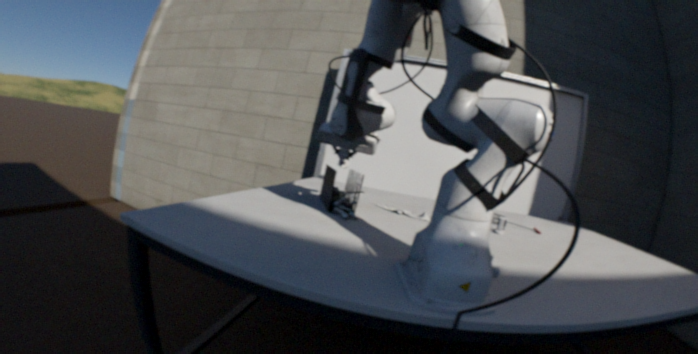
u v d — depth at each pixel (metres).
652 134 1.373
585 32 1.483
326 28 1.809
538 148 0.362
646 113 1.385
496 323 0.287
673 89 1.265
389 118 0.678
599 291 0.365
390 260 0.501
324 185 0.976
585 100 1.331
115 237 1.446
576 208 0.221
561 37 1.526
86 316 0.643
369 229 0.707
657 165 1.359
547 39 1.547
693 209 0.951
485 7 0.332
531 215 1.425
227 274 0.373
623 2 1.375
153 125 2.059
